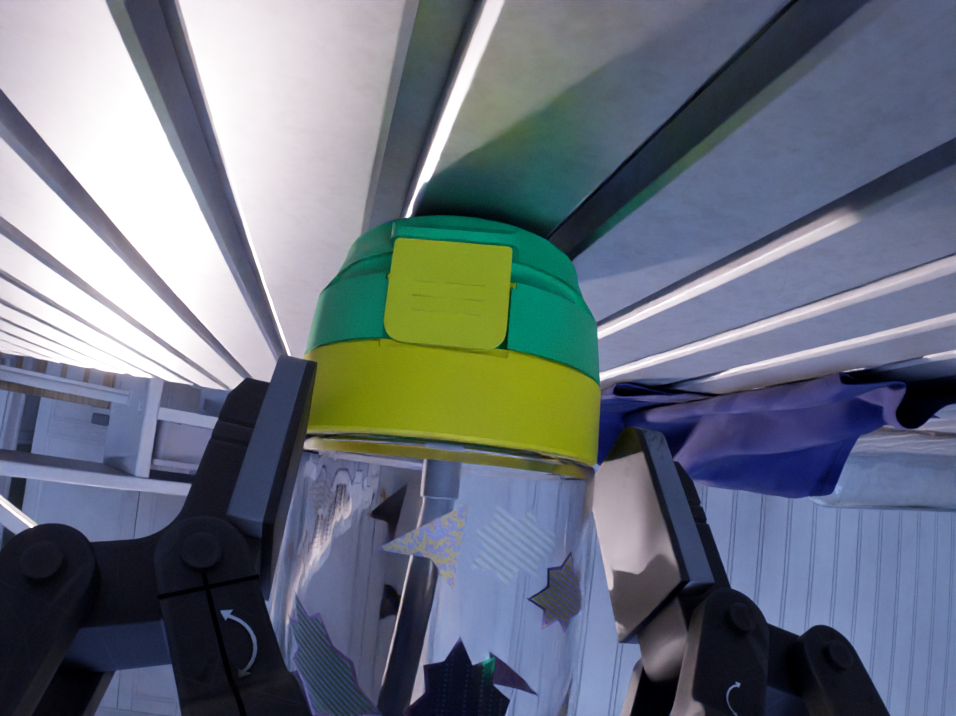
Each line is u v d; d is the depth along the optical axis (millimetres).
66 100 89
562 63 73
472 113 87
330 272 174
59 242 168
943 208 89
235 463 84
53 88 85
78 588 58
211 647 58
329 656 94
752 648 76
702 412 304
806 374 234
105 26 70
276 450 84
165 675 2217
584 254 138
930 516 989
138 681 2181
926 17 52
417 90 102
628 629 96
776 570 871
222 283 198
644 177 107
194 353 376
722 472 350
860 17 56
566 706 104
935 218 93
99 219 156
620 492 112
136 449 1179
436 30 85
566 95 80
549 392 109
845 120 73
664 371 261
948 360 183
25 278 220
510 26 67
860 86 65
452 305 106
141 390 1229
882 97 66
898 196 90
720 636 77
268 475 80
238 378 492
